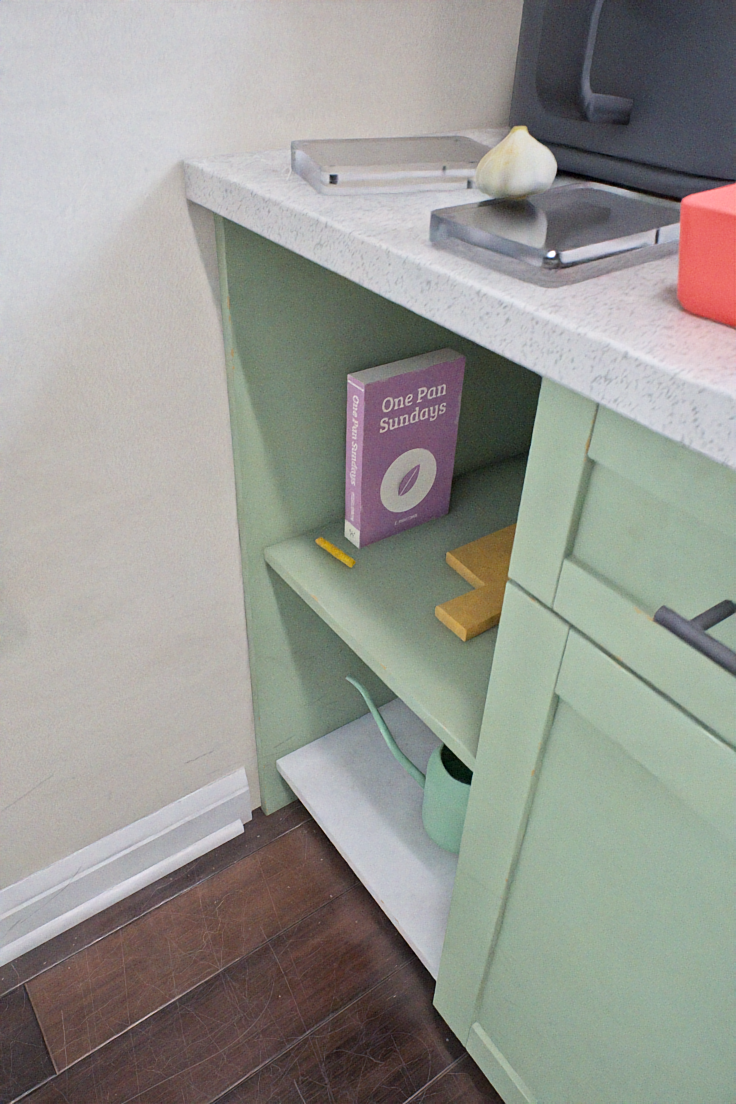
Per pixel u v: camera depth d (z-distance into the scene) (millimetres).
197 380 787
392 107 759
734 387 333
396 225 518
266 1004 1000
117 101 621
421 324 890
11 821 945
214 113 667
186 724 1037
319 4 672
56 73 588
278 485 889
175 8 611
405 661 781
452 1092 928
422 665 777
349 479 891
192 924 1079
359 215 535
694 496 390
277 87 687
